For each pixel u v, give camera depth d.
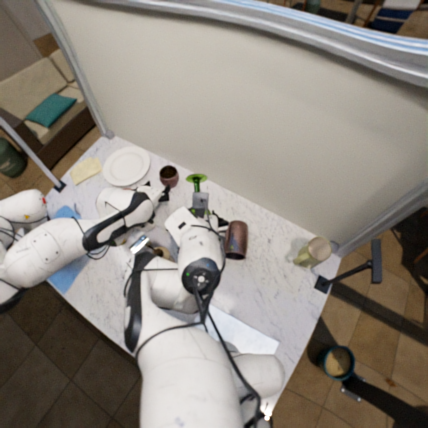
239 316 0.829
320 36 0.347
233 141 0.785
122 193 0.646
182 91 0.707
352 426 1.201
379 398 1.032
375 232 0.682
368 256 1.727
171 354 0.233
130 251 0.937
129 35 0.593
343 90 0.435
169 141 0.995
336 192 0.703
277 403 1.273
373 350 1.397
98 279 0.882
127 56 0.676
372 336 1.443
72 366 1.352
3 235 0.495
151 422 0.163
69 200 1.045
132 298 0.334
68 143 2.134
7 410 1.236
